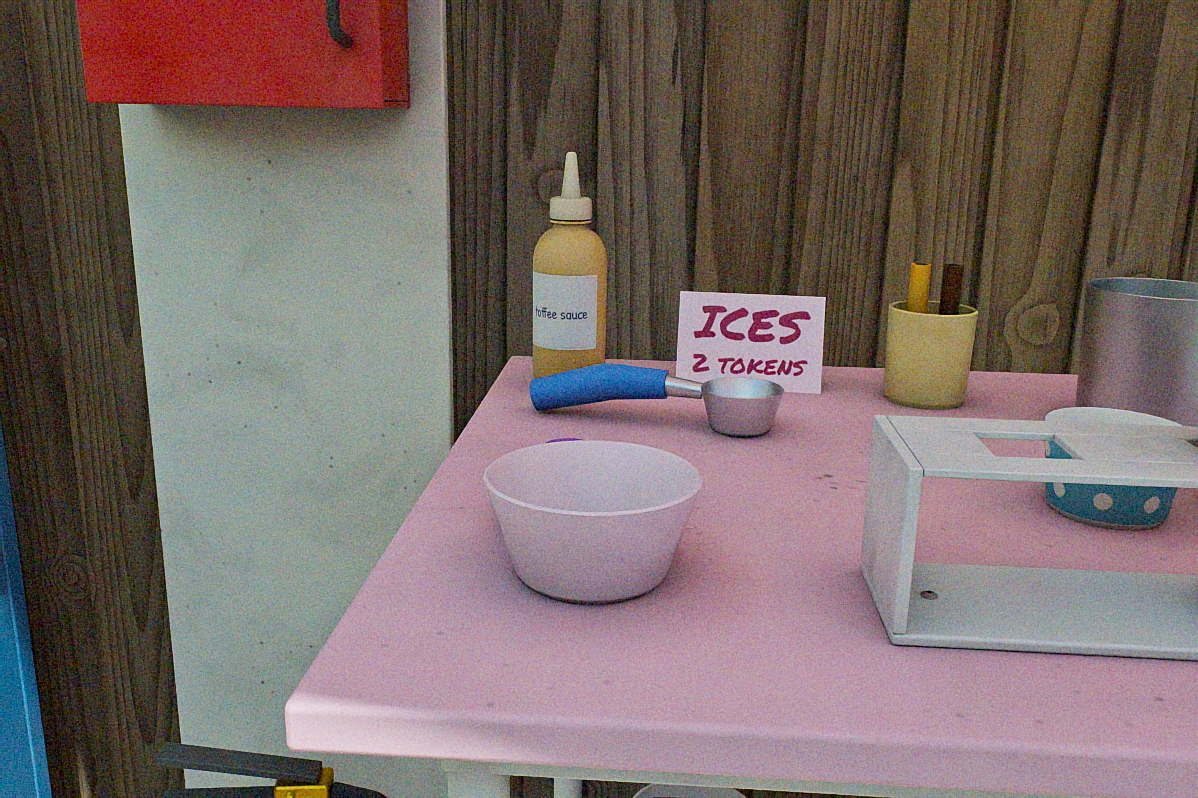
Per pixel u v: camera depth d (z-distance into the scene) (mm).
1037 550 560
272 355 1006
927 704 411
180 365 1015
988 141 1061
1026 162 1057
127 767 1318
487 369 1156
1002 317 1099
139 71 842
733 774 398
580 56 1063
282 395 1016
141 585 1253
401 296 982
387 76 854
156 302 1000
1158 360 728
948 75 1042
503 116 1086
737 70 1052
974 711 407
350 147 949
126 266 1153
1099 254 1075
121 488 1220
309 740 406
